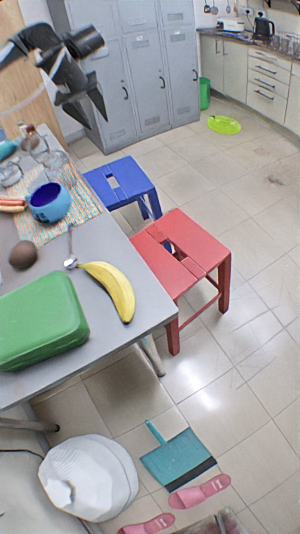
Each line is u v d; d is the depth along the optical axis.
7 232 0.679
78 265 0.563
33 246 0.582
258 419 1.003
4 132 0.859
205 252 0.891
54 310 0.459
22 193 0.747
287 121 1.718
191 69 1.676
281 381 1.069
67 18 1.003
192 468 0.931
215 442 0.982
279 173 1.710
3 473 0.602
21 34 0.313
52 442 1.042
